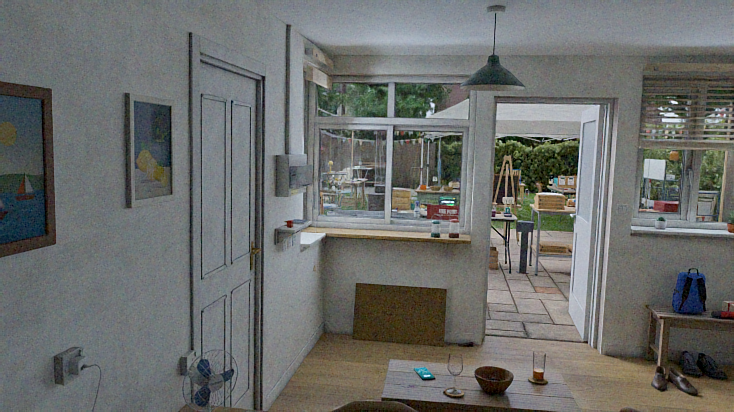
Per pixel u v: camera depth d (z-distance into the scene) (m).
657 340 4.550
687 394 3.902
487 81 2.893
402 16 3.266
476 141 4.620
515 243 9.974
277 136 3.489
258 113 3.185
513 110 12.791
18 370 1.454
